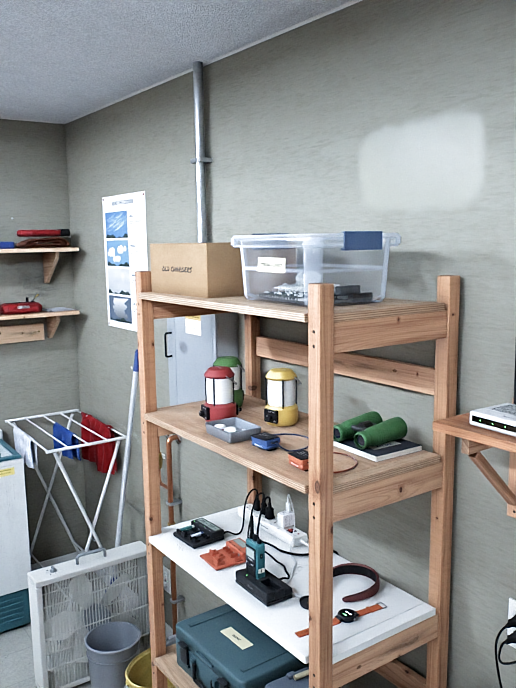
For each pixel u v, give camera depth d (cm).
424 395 171.9
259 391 227.9
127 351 318.1
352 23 179.3
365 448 160.9
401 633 160.7
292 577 183.4
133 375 306.0
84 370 366.6
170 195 269.3
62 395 370.9
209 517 224.0
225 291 178.2
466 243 156.9
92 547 384.4
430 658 171.7
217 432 176.1
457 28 153.0
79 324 365.8
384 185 175.8
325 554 142.6
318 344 135.2
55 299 362.4
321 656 145.6
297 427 186.3
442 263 163.1
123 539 345.4
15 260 348.1
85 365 364.6
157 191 277.9
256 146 219.5
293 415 187.2
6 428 355.6
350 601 170.1
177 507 291.8
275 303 159.0
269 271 156.5
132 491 329.8
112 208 315.4
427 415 171.8
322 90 191.4
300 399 213.9
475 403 159.3
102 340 341.7
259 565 176.0
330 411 138.6
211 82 237.2
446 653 171.3
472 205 154.5
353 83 181.3
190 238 259.9
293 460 152.8
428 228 165.5
